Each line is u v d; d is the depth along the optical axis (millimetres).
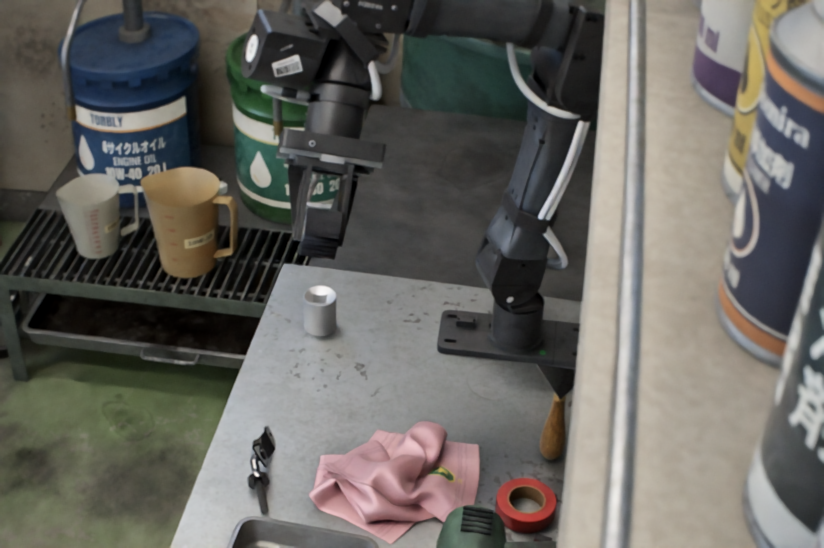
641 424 341
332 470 1345
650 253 398
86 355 2800
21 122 2953
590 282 386
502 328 1488
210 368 2773
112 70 2430
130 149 2571
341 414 1435
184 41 2539
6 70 2847
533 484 1337
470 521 1229
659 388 351
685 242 403
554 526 1320
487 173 1885
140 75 2442
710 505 320
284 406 1443
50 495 2494
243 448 1394
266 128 2480
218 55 2735
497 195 1841
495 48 2002
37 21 2735
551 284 1689
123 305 2758
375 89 1178
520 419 1435
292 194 1223
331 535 1271
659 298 381
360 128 1203
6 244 3107
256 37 1151
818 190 314
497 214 1411
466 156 1919
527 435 1417
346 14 1137
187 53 2490
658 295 382
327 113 1181
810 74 296
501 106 2077
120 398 2700
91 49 2520
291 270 1626
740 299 358
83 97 2504
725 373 357
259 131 2494
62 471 2542
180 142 2620
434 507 1320
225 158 2841
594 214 414
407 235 1762
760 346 359
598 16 1182
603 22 1188
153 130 2554
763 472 302
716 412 345
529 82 1297
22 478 2526
